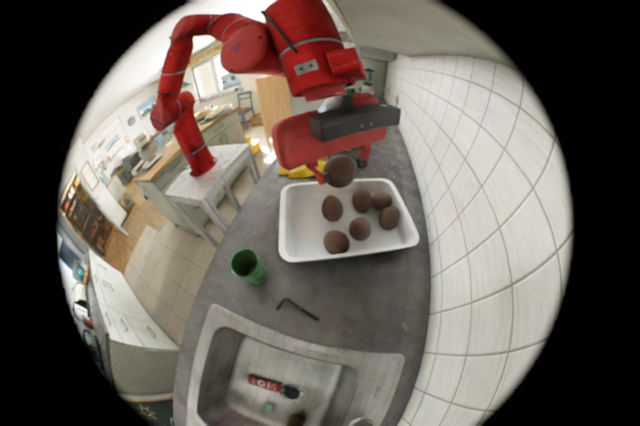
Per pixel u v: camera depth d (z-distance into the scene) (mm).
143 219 1753
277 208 501
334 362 265
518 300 67
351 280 372
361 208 450
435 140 398
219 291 358
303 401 308
